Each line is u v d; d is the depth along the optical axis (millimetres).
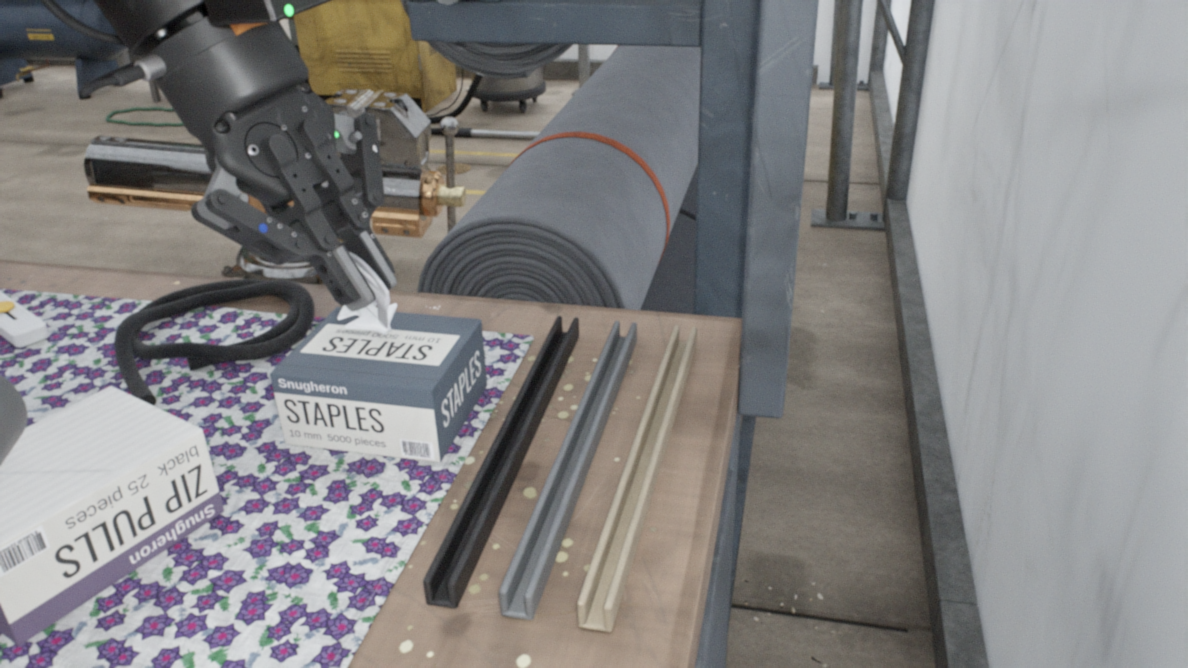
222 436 639
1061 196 1306
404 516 561
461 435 632
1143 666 892
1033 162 1483
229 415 662
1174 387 875
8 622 470
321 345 631
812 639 1642
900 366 2434
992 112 1850
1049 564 1216
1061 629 1147
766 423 2224
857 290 2822
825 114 4450
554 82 5119
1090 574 1057
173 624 489
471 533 522
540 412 641
